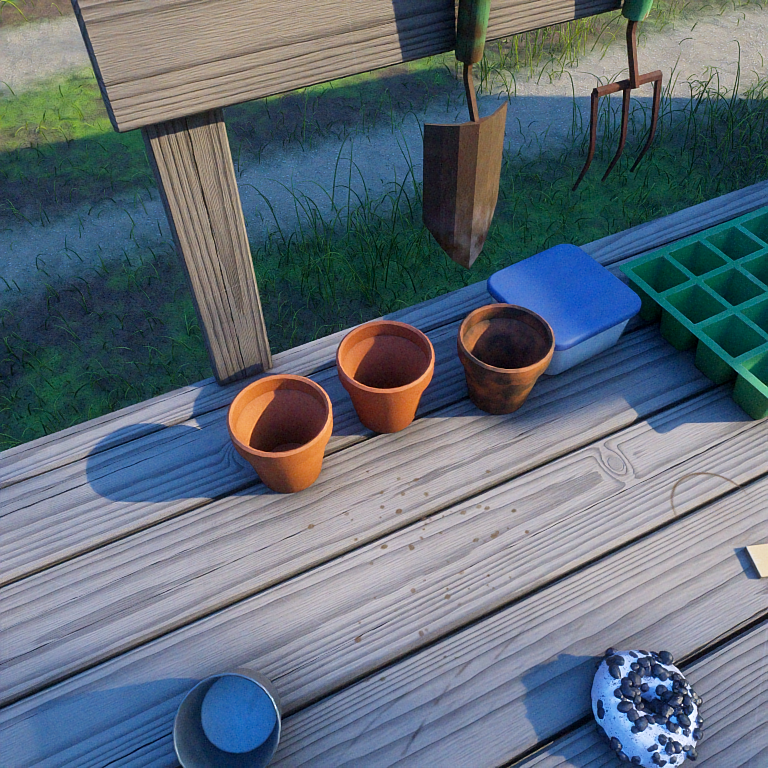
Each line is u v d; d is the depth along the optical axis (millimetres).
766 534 635
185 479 683
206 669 567
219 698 532
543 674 560
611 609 593
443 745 528
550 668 563
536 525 645
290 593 607
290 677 562
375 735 534
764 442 699
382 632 584
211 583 614
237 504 664
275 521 652
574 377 757
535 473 680
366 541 643
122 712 547
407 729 536
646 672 529
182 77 497
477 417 725
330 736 534
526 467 688
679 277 792
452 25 562
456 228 666
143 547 637
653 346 784
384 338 708
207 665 569
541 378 757
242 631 586
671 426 714
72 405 1782
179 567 624
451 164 617
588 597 600
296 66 528
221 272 653
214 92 514
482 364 659
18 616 598
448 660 568
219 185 591
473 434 711
